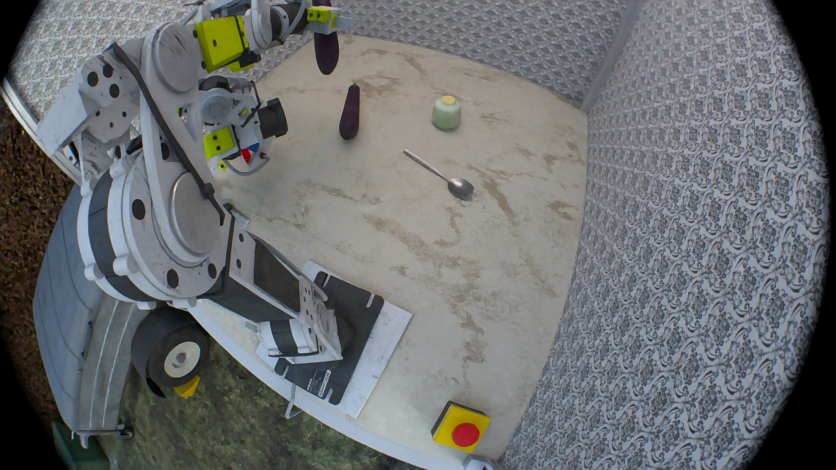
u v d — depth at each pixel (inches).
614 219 14.78
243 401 40.39
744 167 3.76
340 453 36.89
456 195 21.79
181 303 3.86
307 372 14.89
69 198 23.84
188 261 3.91
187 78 3.72
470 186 21.49
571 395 10.46
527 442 11.04
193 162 4.25
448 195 21.79
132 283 2.84
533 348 16.16
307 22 13.24
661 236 9.06
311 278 18.29
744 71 2.84
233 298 7.12
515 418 13.82
